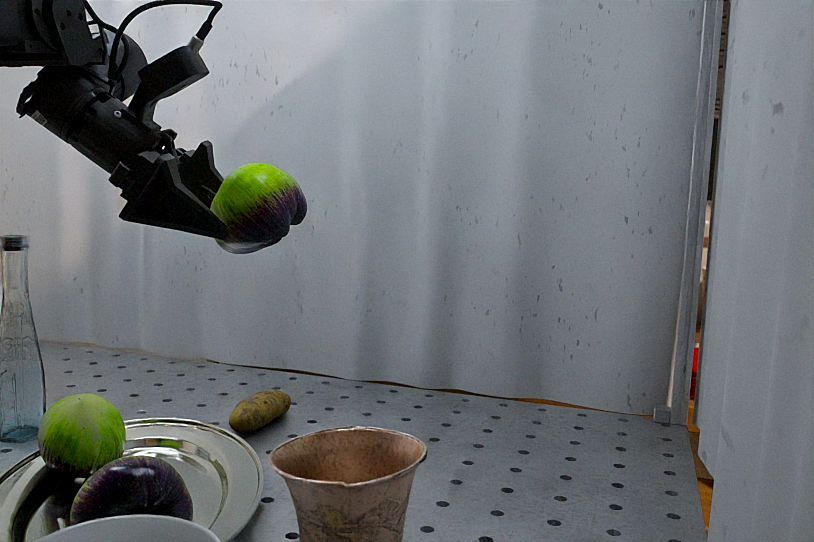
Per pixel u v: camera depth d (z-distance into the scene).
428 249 1.021
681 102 0.906
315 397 0.990
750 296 0.549
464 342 1.035
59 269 1.223
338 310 1.078
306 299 1.098
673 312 0.940
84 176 1.198
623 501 0.704
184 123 1.119
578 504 0.695
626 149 0.933
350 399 0.986
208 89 1.106
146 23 1.127
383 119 1.021
